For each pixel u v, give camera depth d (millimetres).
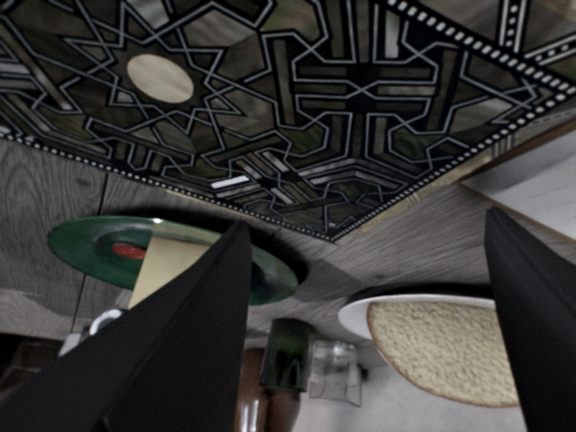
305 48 122
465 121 140
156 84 143
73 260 468
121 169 193
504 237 105
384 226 363
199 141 167
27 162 344
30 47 137
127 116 159
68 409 71
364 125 147
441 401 795
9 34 134
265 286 482
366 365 927
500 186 285
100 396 72
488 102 132
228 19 117
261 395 811
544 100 130
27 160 341
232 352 116
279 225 225
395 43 117
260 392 845
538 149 250
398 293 491
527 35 114
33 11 126
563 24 113
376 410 946
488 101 132
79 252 448
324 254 432
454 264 413
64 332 980
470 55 118
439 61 121
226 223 396
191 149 172
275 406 843
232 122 154
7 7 126
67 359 81
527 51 117
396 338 463
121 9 120
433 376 449
